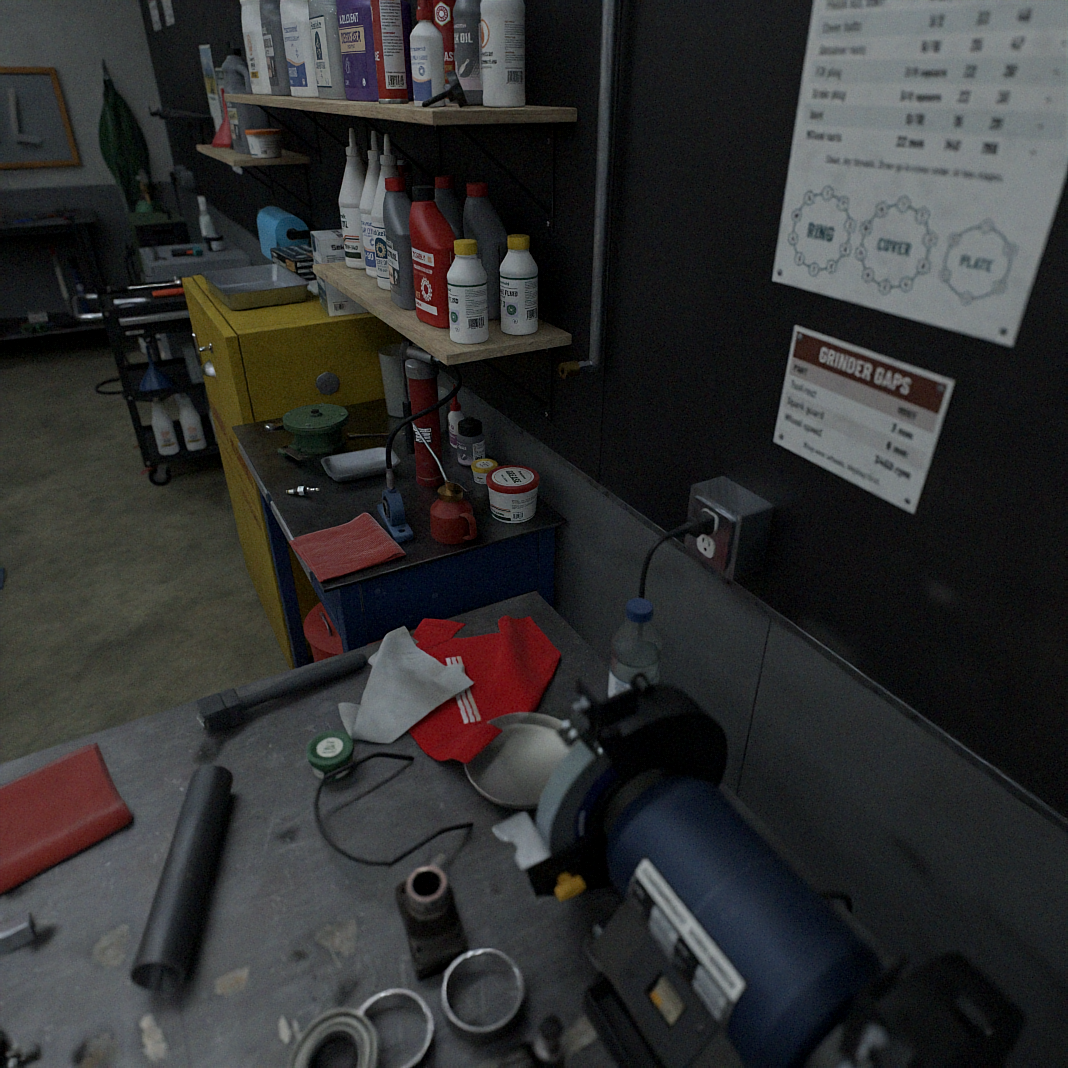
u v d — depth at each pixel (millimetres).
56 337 5596
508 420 1657
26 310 5433
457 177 1586
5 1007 718
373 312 1520
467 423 1699
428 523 1509
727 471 1077
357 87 1489
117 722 2276
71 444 4006
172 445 3576
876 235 782
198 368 3476
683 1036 641
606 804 728
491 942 776
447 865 852
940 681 851
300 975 746
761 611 1087
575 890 725
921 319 762
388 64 1301
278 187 2942
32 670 2474
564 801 710
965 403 746
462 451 1715
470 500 1592
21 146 5007
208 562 3032
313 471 1707
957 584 803
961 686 829
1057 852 777
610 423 1309
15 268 5295
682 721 730
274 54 1920
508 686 1080
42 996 727
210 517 3343
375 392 2107
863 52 745
